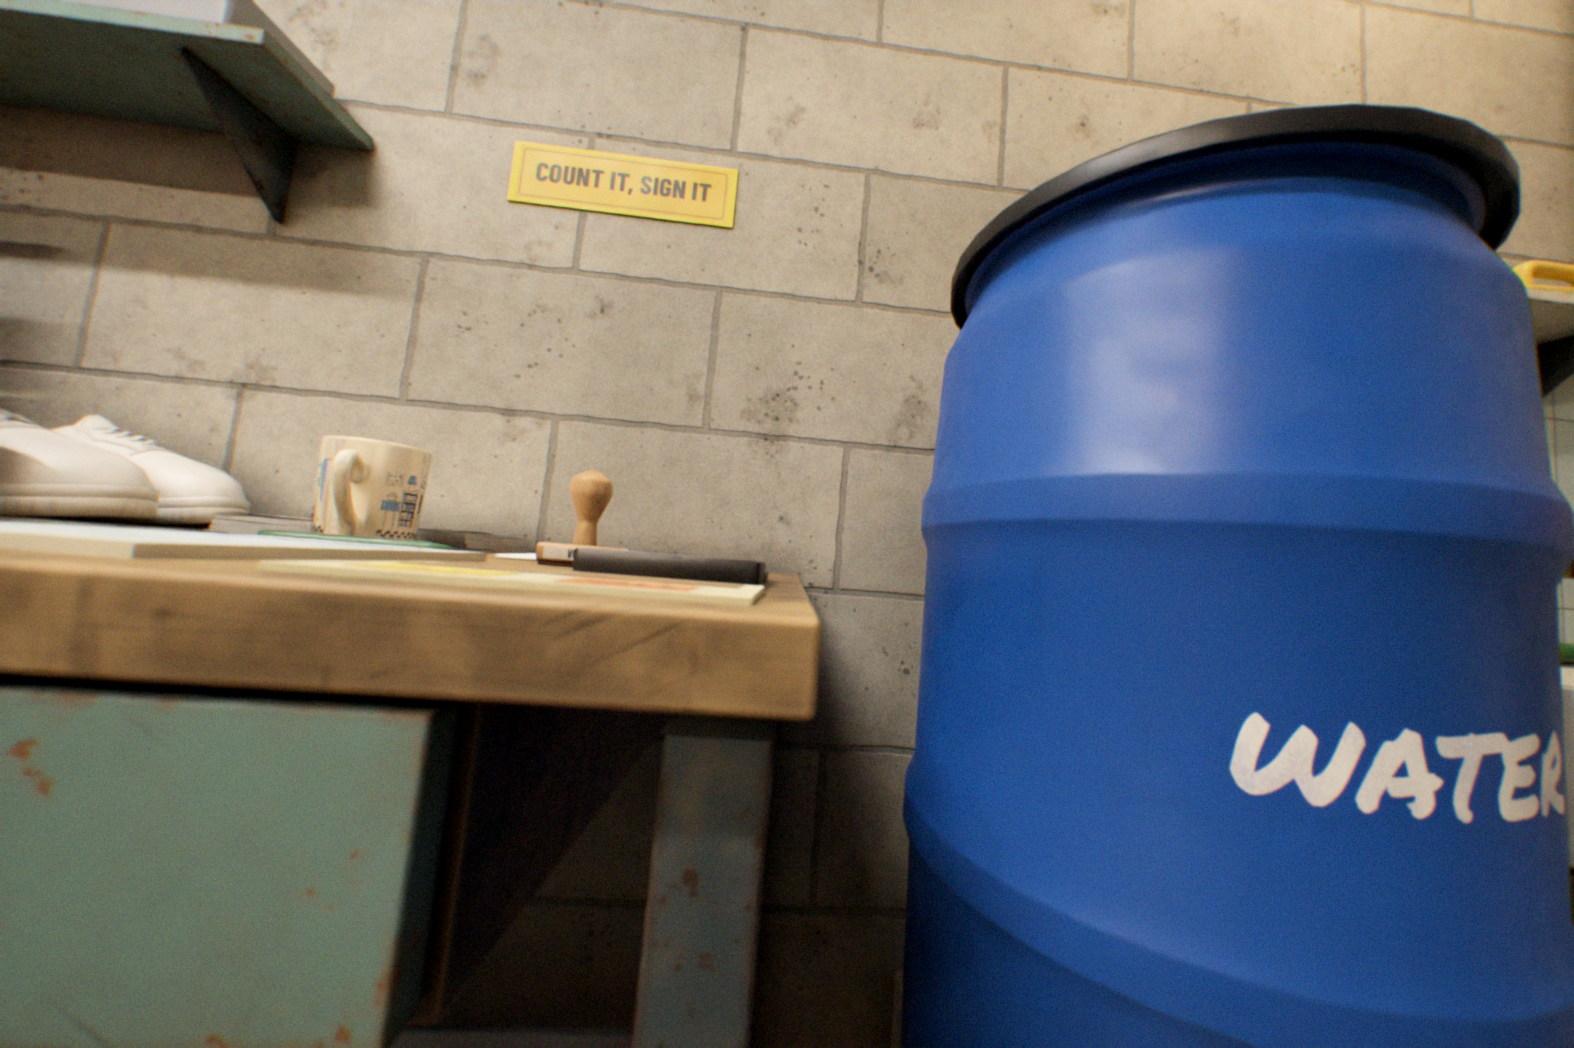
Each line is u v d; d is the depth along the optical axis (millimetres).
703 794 183
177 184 774
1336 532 321
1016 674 411
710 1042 176
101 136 771
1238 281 360
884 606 800
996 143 880
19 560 164
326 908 162
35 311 744
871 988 753
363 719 167
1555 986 311
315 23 809
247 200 779
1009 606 422
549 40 836
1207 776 332
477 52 825
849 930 757
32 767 159
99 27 625
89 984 156
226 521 590
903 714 789
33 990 155
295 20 807
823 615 792
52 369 739
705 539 788
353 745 167
